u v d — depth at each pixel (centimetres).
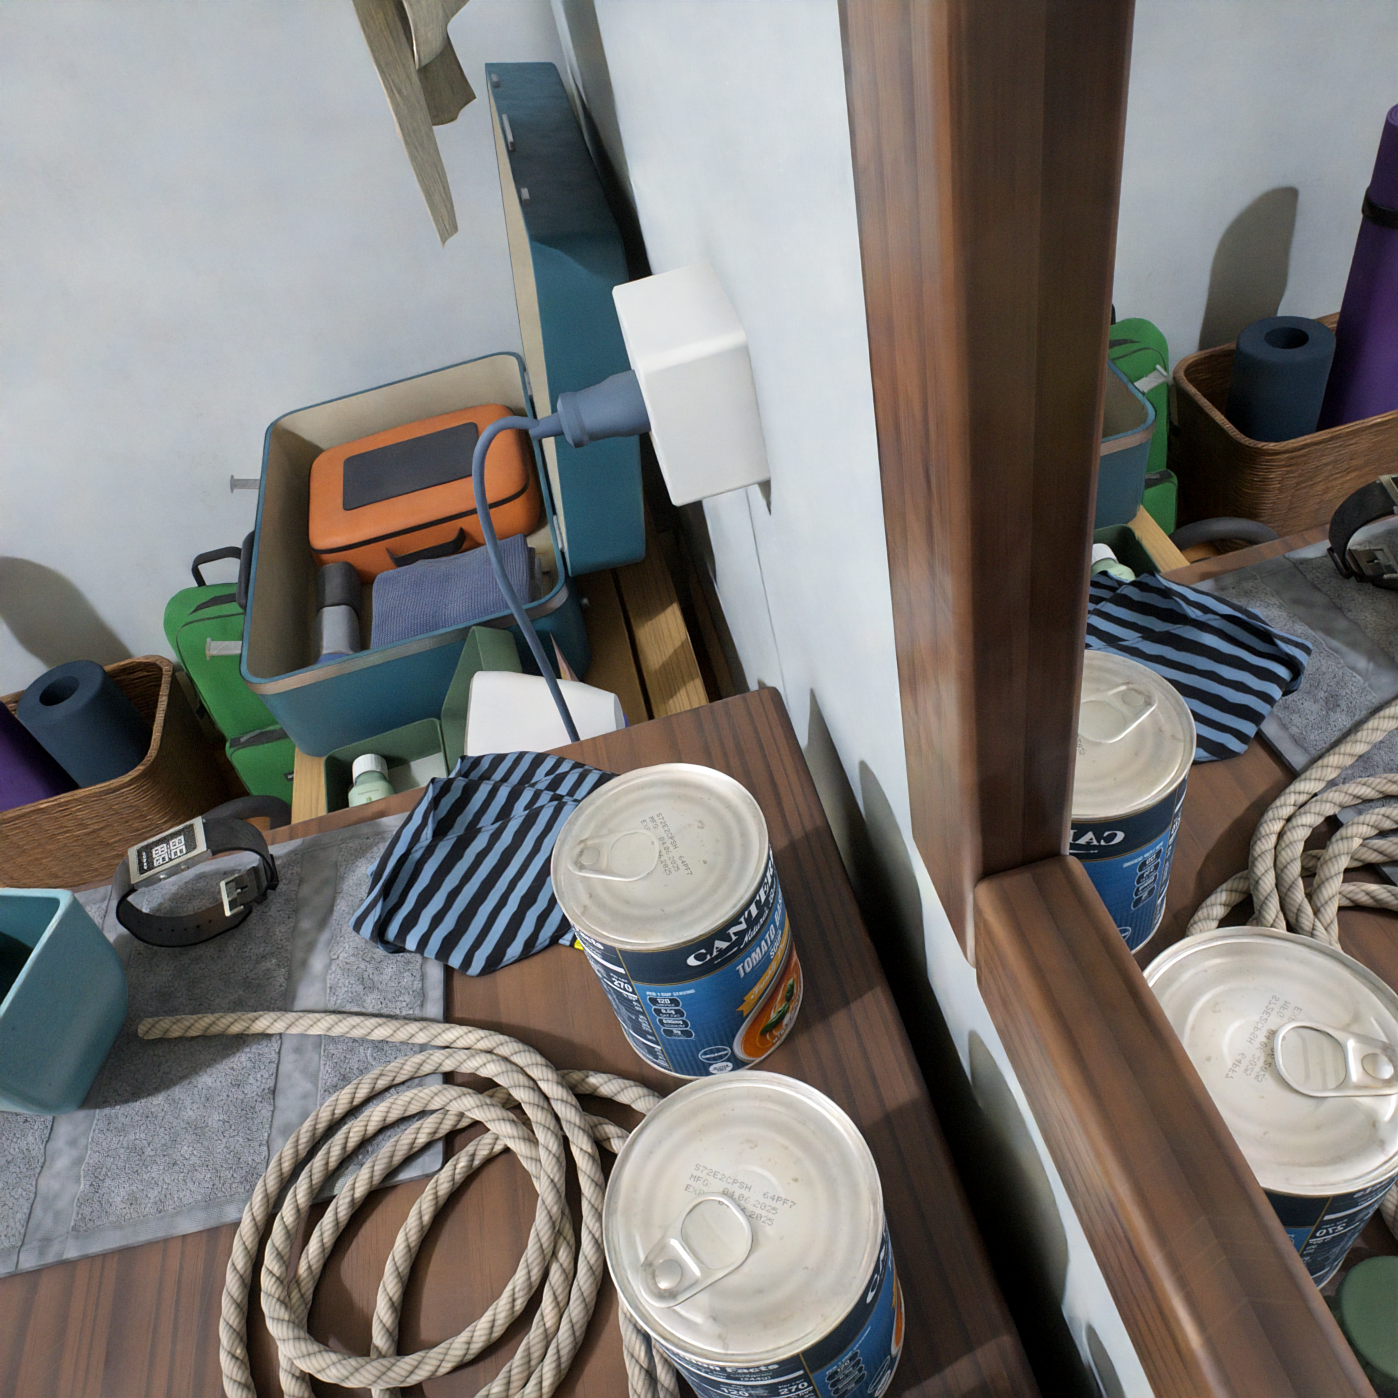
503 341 164.8
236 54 133.7
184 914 61.7
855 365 32.7
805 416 43.3
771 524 64.3
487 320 162.2
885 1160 46.4
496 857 59.5
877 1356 38.0
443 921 56.6
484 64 139.8
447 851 58.8
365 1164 49.0
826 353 36.2
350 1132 50.1
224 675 171.3
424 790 65.1
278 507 148.1
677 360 53.1
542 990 54.8
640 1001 45.7
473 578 131.1
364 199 147.7
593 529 114.3
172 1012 57.5
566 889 44.9
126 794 165.3
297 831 64.8
